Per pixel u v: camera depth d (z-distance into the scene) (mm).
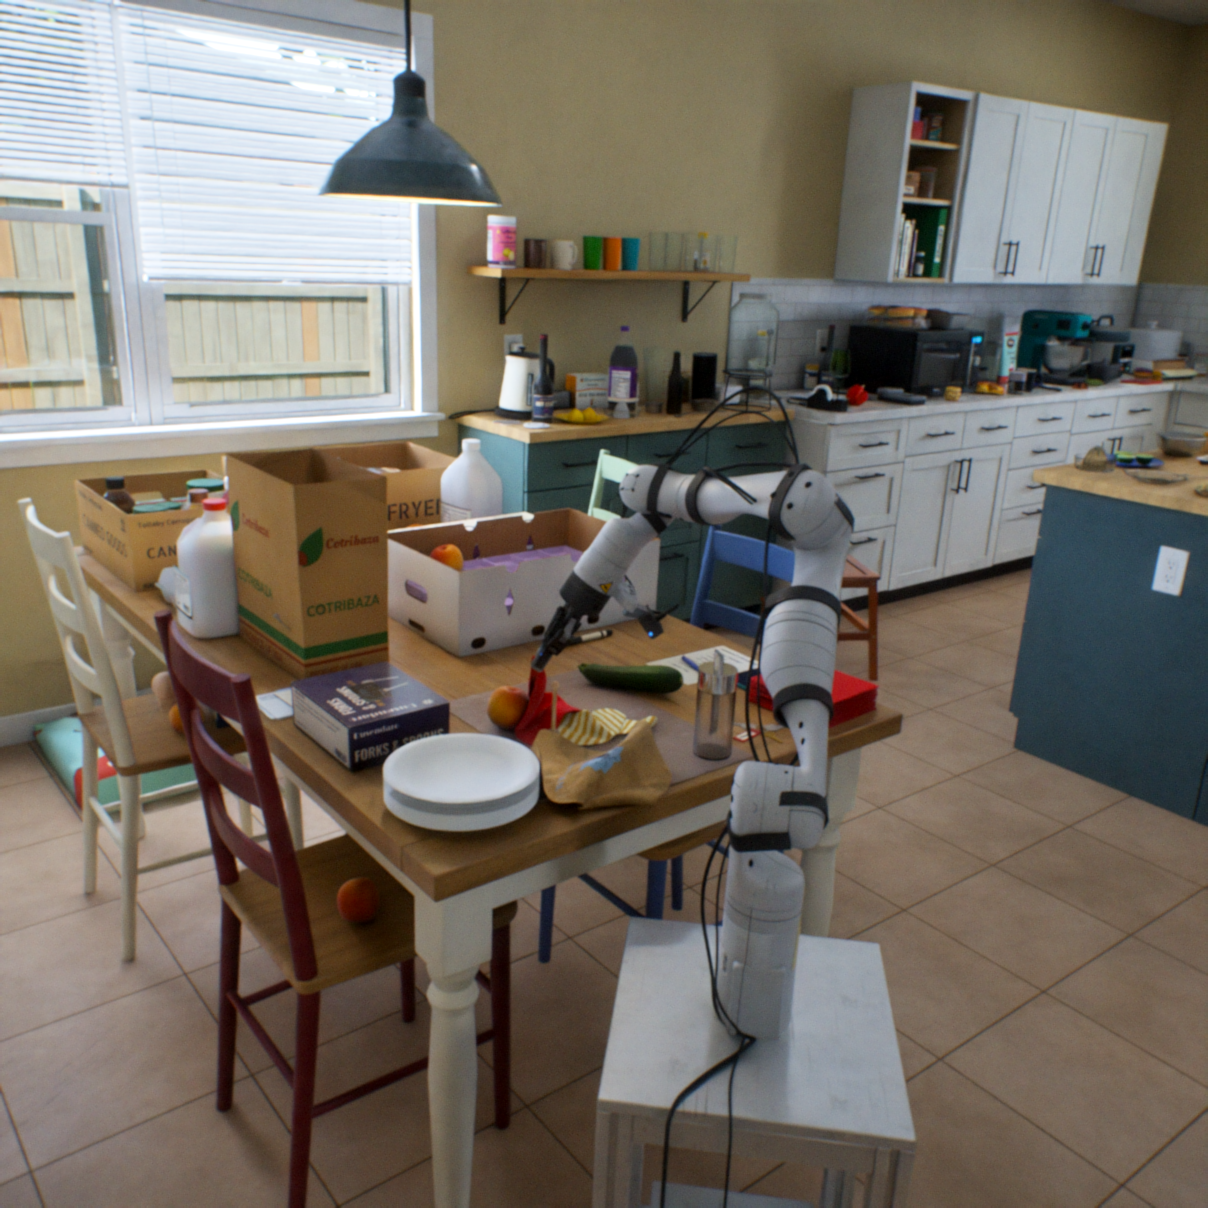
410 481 2840
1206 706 3203
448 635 2170
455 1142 1660
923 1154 2035
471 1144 1688
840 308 5204
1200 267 6491
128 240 3319
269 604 2060
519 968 2487
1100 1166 2033
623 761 1667
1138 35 6073
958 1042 2323
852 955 1516
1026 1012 2426
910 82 4662
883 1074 1303
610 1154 1275
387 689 1796
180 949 2509
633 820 1622
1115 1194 1976
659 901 2147
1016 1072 2248
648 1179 1952
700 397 4483
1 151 3045
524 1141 2020
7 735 3421
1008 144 5135
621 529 1732
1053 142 5337
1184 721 3258
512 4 3808
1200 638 3184
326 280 3662
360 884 1825
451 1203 1700
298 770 1738
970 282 5228
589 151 4147
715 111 4458
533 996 2398
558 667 2126
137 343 3408
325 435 3785
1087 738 3503
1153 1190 1990
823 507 1460
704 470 1585
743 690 2056
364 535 1981
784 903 1298
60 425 3339
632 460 4083
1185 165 6472
